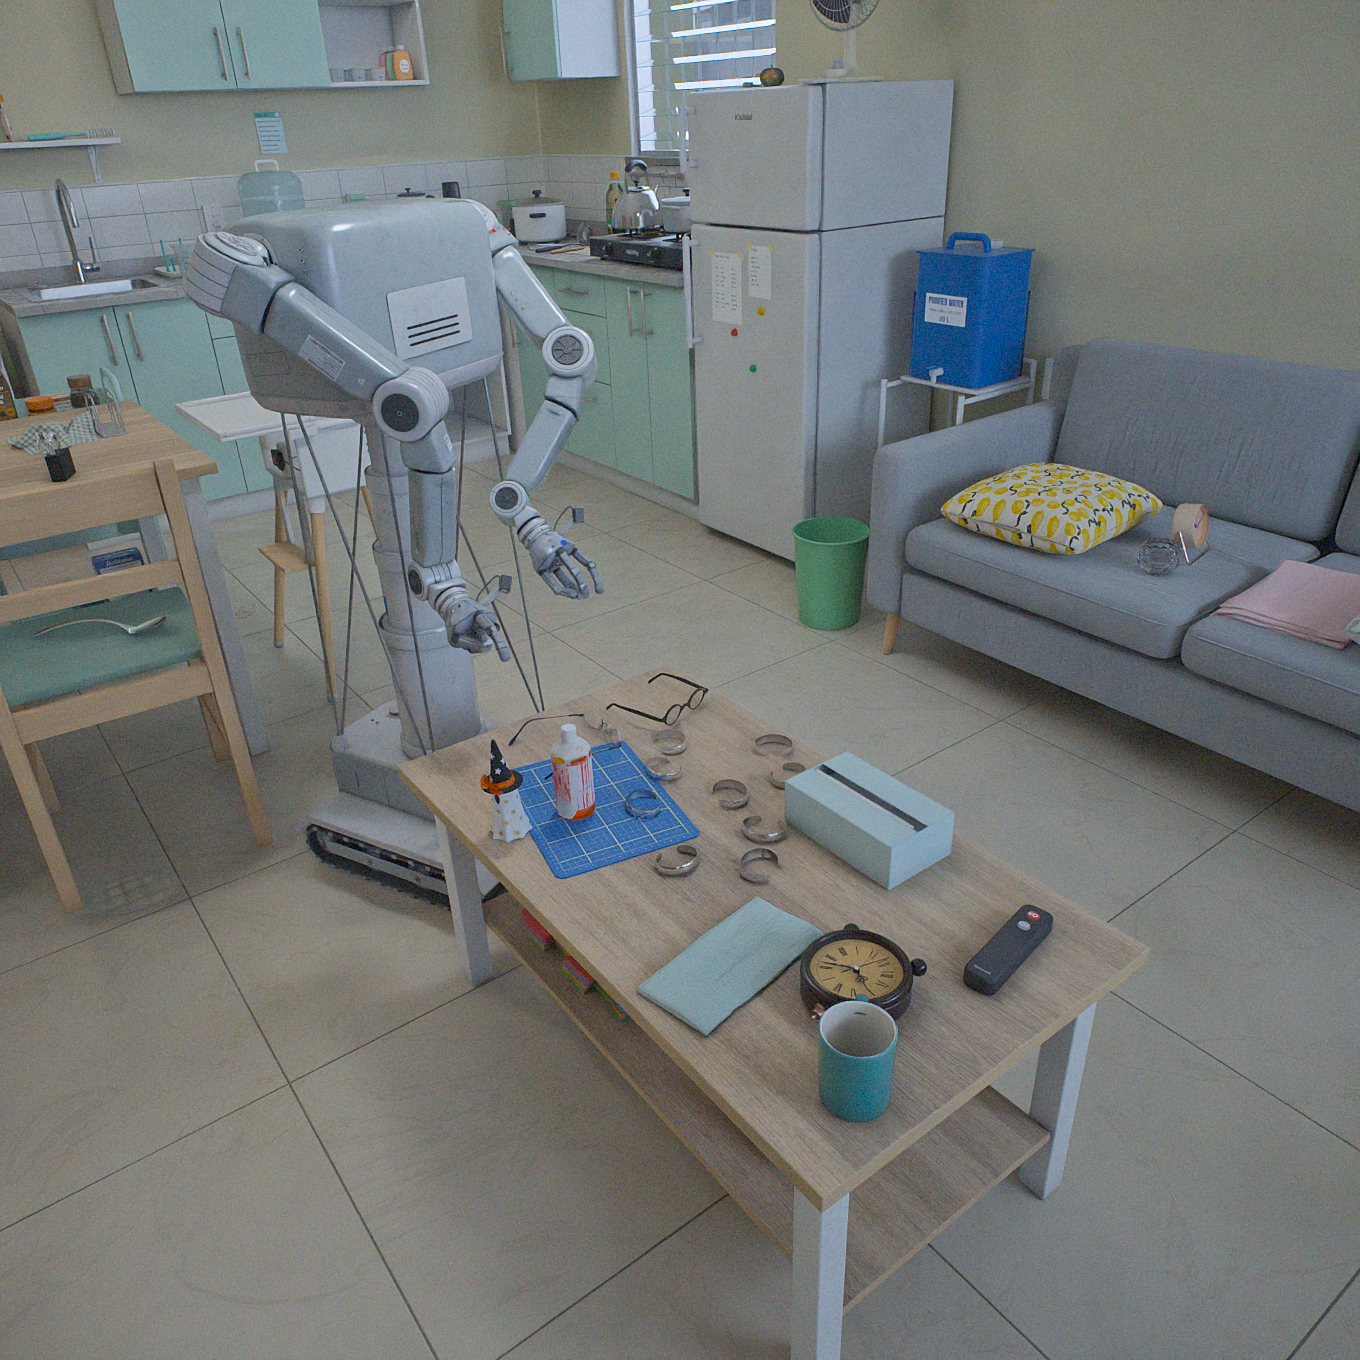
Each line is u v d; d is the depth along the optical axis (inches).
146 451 95.09
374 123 178.97
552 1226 59.14
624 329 155.78
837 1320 48.52
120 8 144.38
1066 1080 54.86
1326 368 96.57
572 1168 62.34
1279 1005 71.21
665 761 67.49
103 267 162.71
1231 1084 65.75
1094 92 112.13
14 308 138.88
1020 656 101.10
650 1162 62.49
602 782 65.86
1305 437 96.63
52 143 149.31
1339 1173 60.12
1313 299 101.50
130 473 74.65
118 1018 74.30
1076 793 93.56
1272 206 101.86
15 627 89.81
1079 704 107.08
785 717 107.09
